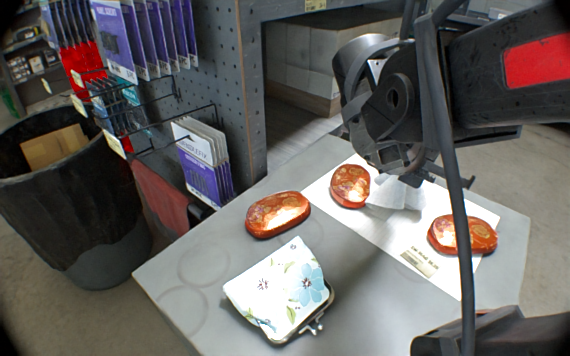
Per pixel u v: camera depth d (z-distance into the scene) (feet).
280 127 2.422
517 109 0.356
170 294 1.168
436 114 0.445
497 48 0.364
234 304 1.073
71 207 2.867
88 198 3.011
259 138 1.640
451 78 0.501
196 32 1.385
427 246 1.371
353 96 0.789
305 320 1.045
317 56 2.321
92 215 3.148
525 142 7.368
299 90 2.621
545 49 0.299
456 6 0.370
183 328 1.058
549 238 4.699
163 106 2.052
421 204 1.429
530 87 0.330
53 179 2.578
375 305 1.140
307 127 2.425
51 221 2.838
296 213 1.453
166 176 2.796
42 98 7.926
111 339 3.404
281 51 2.548
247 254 1.335
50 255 3.159
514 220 1.499
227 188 1.719
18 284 3.879
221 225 1.473
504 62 0.362
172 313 1.104
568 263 4.236
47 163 3.641
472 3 8.879
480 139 0.544
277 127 2.421
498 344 0.451
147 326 3.577
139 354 3.288
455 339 0.529
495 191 5.734
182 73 1.660
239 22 1.192
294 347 1.014
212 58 1.408
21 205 2.571
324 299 1.111
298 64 2.494
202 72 1.524
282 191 1.596
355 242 1.394
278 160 2.043
